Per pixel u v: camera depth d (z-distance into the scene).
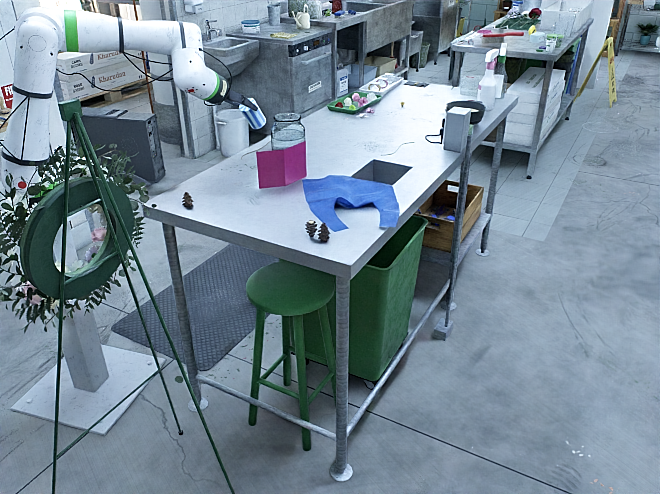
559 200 3.881
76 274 1.415
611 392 2.352
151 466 2.054
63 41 1.725
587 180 4.159
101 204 1.369
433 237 2.804
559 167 4.368
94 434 2.180
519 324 2.736
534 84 4.134
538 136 4.009
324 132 2.406
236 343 2.625
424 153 2.196
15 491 1.969
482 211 3.179
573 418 2.234
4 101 2.769
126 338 2.665
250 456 2.089
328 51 4.744
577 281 3.046
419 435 2.167
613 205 3.811
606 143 4.800
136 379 2.415
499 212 3.735
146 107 5.740
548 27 4.398
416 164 2.103
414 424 2.213
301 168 1.980
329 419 2.237
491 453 2.094
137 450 2.115
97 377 2.351
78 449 2.120
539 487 1.970
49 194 1.273
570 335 2.664
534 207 3.794
